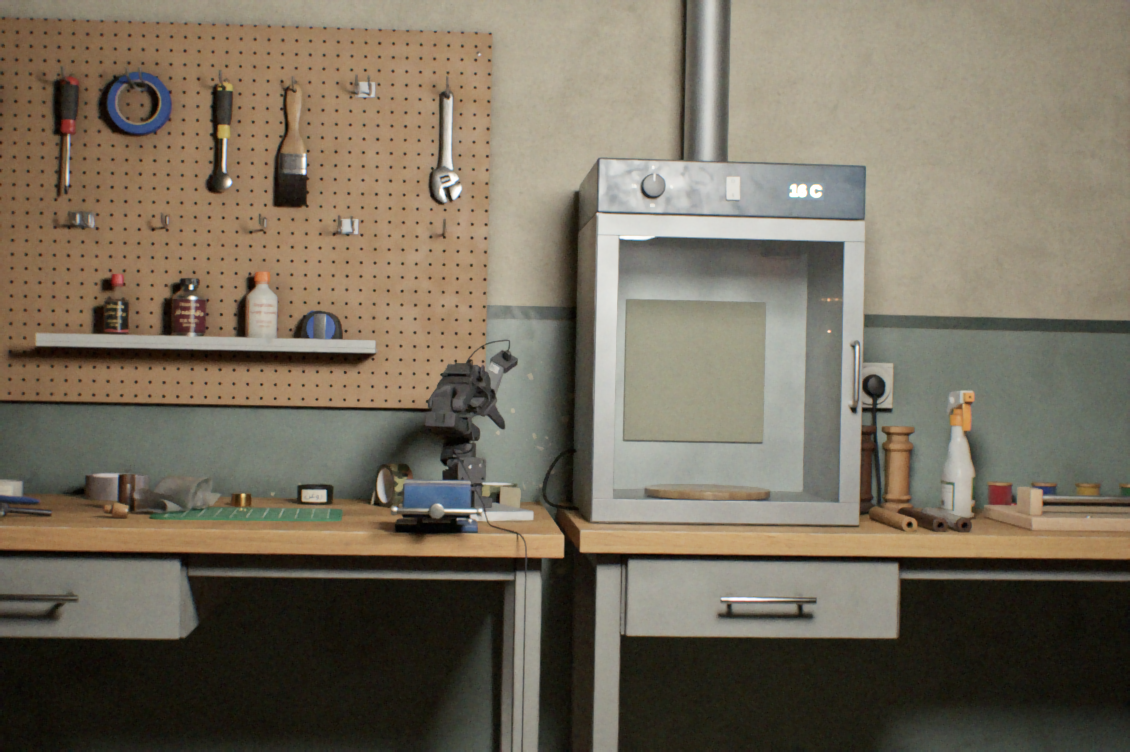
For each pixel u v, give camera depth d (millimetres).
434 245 3137
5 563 2491
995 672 3236
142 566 2505
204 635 3133
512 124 3167
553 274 3174
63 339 2995
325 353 3124
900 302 3220
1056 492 3243
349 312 3127
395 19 3151
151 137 3100
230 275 3111
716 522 2734
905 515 2863
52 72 3087
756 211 2746
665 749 3193
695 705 3197
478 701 3169
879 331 3217
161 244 3102
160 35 3100
